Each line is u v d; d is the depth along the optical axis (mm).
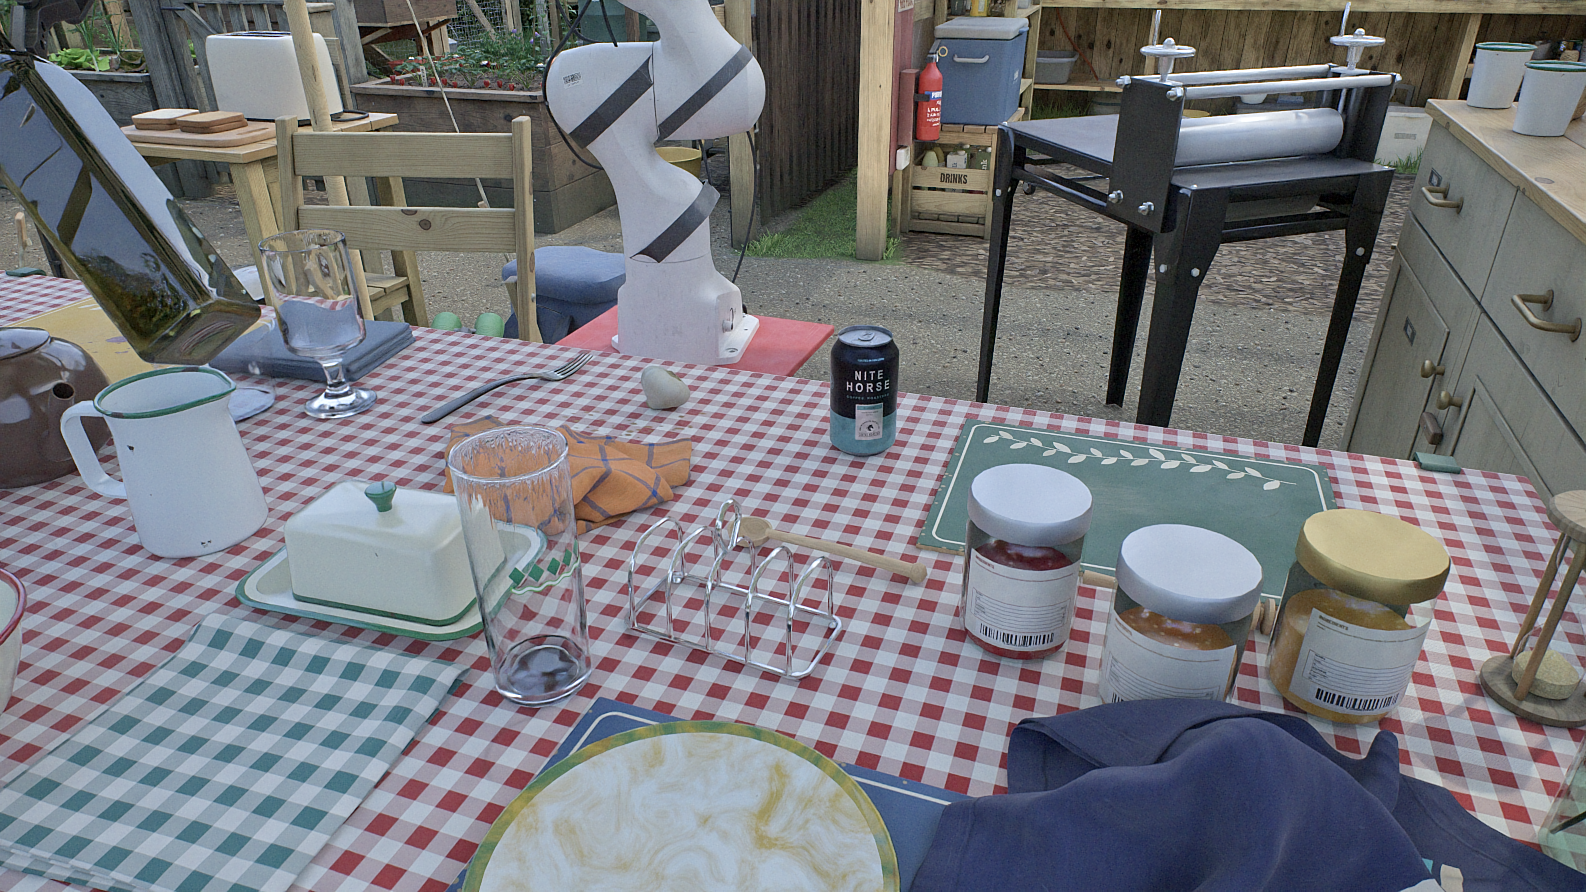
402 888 481
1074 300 3400
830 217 4379
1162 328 1785
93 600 689
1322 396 1971
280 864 488
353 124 2343
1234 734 430
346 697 594
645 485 772
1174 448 860
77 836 504
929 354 2991
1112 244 3979
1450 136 1653
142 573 718
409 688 595
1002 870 462
